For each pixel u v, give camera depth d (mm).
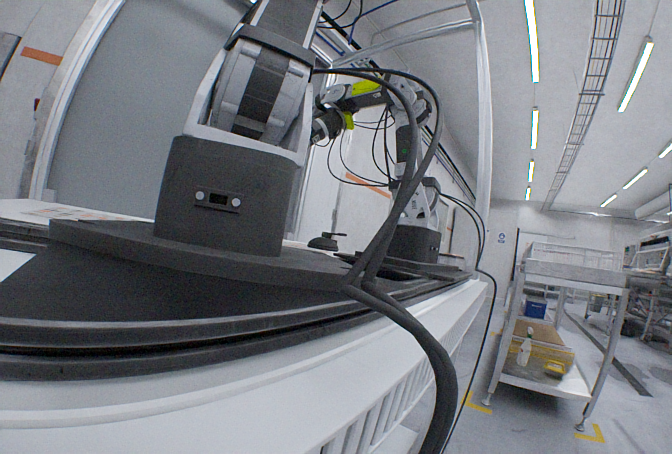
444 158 4375
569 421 774
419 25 2221
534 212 7771
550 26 1525
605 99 2037
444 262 5207
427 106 426
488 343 2136
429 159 85
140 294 51
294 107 150
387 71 138
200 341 67
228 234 116
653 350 1382
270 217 125
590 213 5995
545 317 2430
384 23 2308
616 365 1297
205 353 65
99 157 472
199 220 110
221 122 144
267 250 125
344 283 68
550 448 624
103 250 73
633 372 1074
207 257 92
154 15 473
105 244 74
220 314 57
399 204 77
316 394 71
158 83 568
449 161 4848
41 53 400
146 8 441
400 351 117
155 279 67
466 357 1781
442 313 209
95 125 441
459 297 307
